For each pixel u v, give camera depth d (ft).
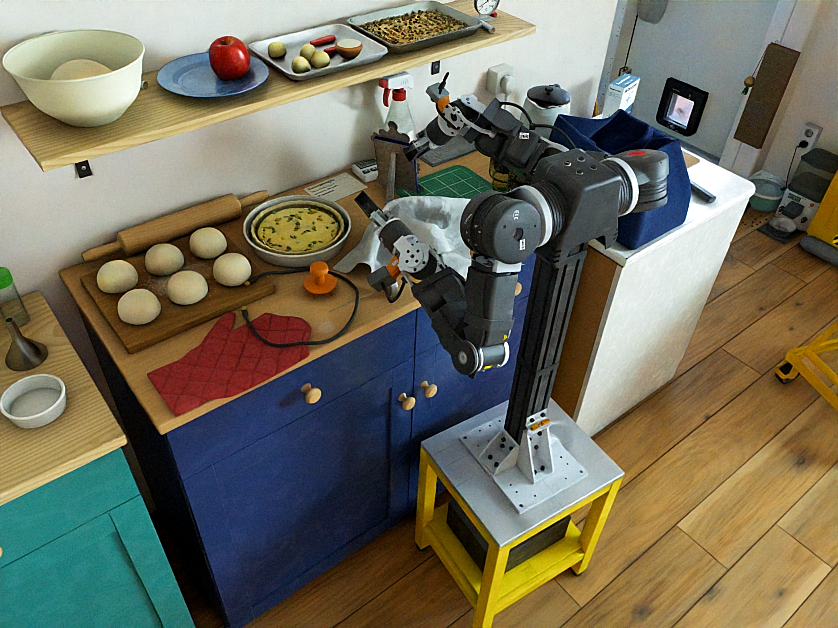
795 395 8.050
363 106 5.511
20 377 4.003
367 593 6.102
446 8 5.146
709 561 6.451
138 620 4.870
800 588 6.286
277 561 5.409
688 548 6.542
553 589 6.192
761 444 7.497
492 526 4.897
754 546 6.583
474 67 6.044
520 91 6.601
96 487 3.871
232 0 4.384
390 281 4.229
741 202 6.465
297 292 4.552
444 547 5.944
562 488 5.122
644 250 5.673
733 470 7.228
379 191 5.503
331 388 4.556
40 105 3.540
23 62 3.687
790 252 10.164
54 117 3.639
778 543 6.616
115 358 4.054
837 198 9.579
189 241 4.823
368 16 4.967
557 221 3.617
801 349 7.921
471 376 3.790
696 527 6.712
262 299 4.488
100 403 3.882
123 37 3.845
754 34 10.820
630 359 6.920
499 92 6.228
